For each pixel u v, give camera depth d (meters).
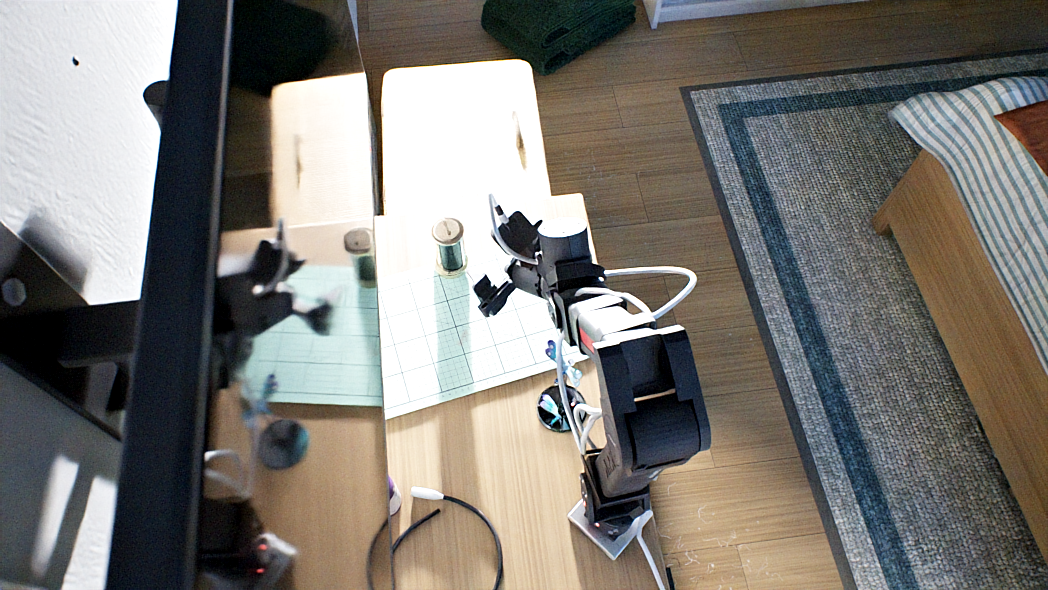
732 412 1.940
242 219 0.298
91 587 0.445
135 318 0.437
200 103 0.285
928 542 1.772
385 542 0.578
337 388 0.456
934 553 1.760
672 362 0.670
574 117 2.438
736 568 1.754
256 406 0.287
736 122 2.411
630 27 2.638
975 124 1.719
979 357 1.814
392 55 2.586
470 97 1.676
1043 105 1.637
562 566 0.998
